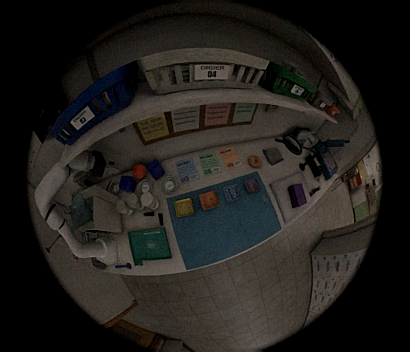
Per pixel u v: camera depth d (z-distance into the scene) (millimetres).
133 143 463
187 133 523
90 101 92
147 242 446
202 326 592
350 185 1543
